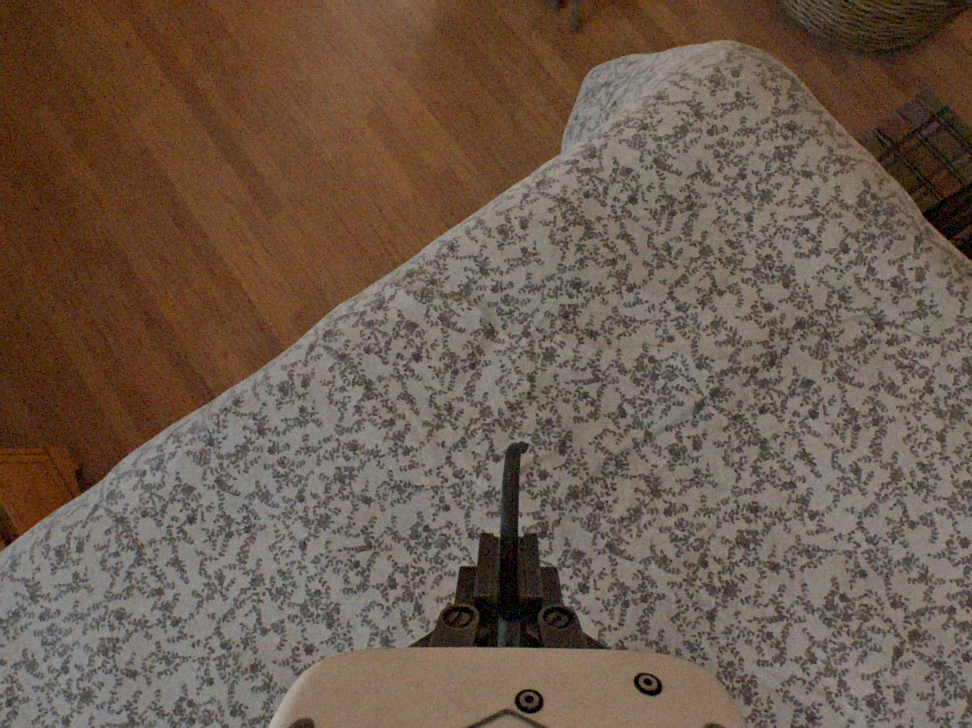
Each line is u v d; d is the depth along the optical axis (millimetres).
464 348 641
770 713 569
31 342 1525
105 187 1580
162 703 603
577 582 595
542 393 626
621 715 108
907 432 602
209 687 600
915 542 585
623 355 629
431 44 1590
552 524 605
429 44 1590
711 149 654
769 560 590
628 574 594
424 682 116
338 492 621
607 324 634
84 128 1611
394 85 1578
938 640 568
